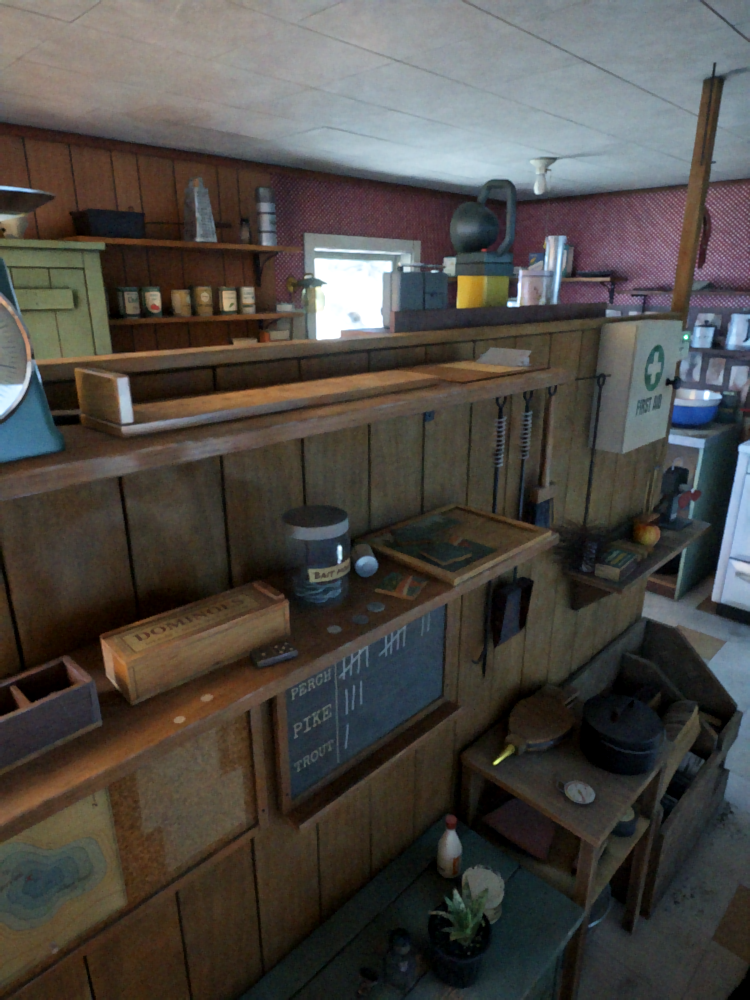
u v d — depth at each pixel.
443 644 1.299
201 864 0.950
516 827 1.476
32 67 1.581
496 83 1.702
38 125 2.167
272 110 1.973
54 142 2.253
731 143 2.428
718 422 3.507
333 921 1.234
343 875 1.251
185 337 2.775
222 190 2.741
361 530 1.056
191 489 0.810
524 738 1.458
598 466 1.657
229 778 0.958
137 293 2.386
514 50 1.461
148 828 0.871
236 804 0.981
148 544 0.784
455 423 1.174
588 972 1.580
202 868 0.952
